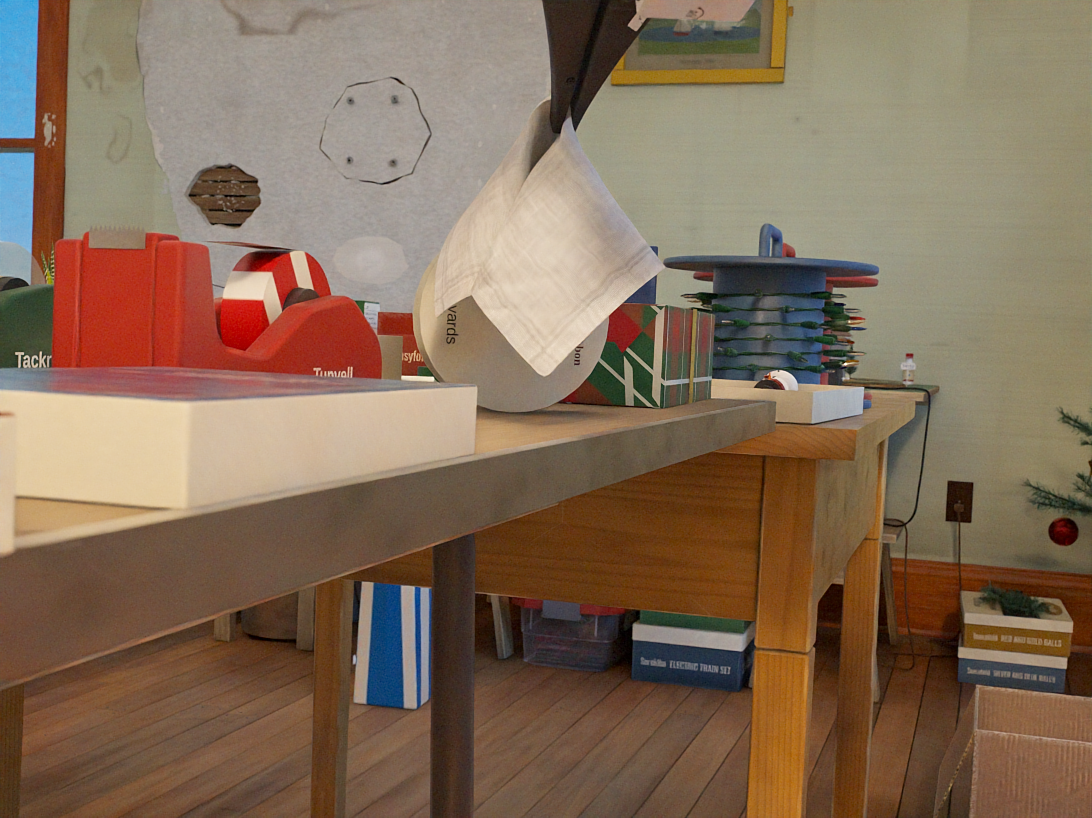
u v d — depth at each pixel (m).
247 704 2.924
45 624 0.228
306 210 4.510
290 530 0.306
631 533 1.164
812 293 1.480
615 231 0.577
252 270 0.576
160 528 0.258
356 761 2.570
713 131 4.115
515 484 0.452
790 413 1.106
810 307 1.484
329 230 4.488
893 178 3.969
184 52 4.620
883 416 1.328
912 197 3.955
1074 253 3.834
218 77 4.587
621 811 2.361
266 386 0.350
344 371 0.593
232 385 0.347
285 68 4.515
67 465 0.282
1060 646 3.351
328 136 4.473
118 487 0.279
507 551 1.197
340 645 2.069
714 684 3.230
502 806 2.359
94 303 0.501
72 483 0.282
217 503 0.287
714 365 1.515
